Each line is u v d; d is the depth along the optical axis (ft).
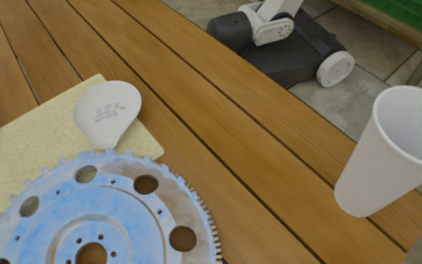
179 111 1.504
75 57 1.811
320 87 4.822
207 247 1.023
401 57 5.255
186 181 1.263
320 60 4.477
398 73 4.987
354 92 4.732
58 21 2.091
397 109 0.928
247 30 4.155
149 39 1.886
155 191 1.124
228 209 1.179
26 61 1.817
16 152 1.363
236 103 1.536
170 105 1.531
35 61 1.811
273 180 1.251
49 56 1.834
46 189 1.133
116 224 1.057
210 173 1.283
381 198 0.933
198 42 1.846
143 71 1.699
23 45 1.931
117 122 1.425
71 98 1.573
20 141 1.403
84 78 1.685
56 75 1.715
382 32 5.748
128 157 1.254
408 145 0.985
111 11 2.128
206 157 1.334
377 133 0.793
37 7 2.251
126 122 1.415
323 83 4.621
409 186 0.826
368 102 4.589
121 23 2.019
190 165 1.311
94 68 1.735
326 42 4.468
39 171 1.295
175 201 1.111
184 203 1.116
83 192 1.115
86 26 2.022
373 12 4.498
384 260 1.015
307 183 1.234
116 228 1.060
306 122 1.434
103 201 1.095
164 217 1.058
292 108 1.491
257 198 1.236
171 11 2.084
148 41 1.873
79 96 1.580
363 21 5.995
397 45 5.480
